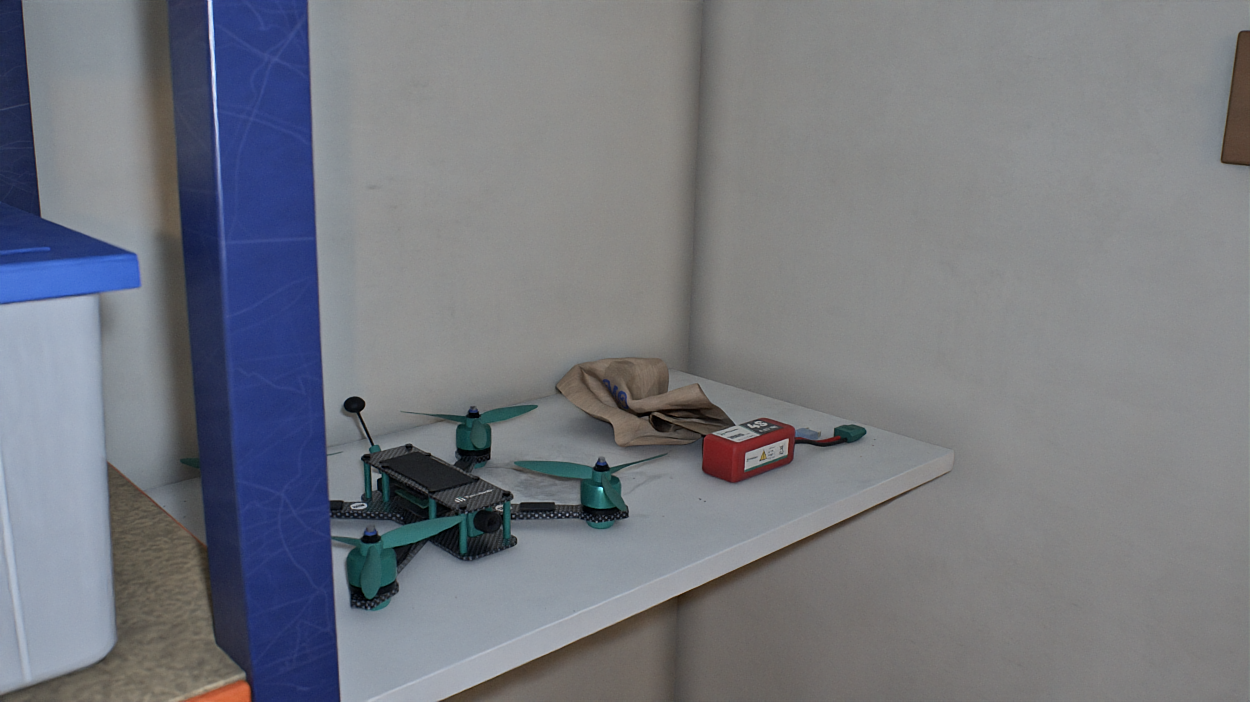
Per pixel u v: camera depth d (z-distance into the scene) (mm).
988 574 893
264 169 331
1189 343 743
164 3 679
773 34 976
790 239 998
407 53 815
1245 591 737
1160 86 731
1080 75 772
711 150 1054
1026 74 803
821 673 1050
